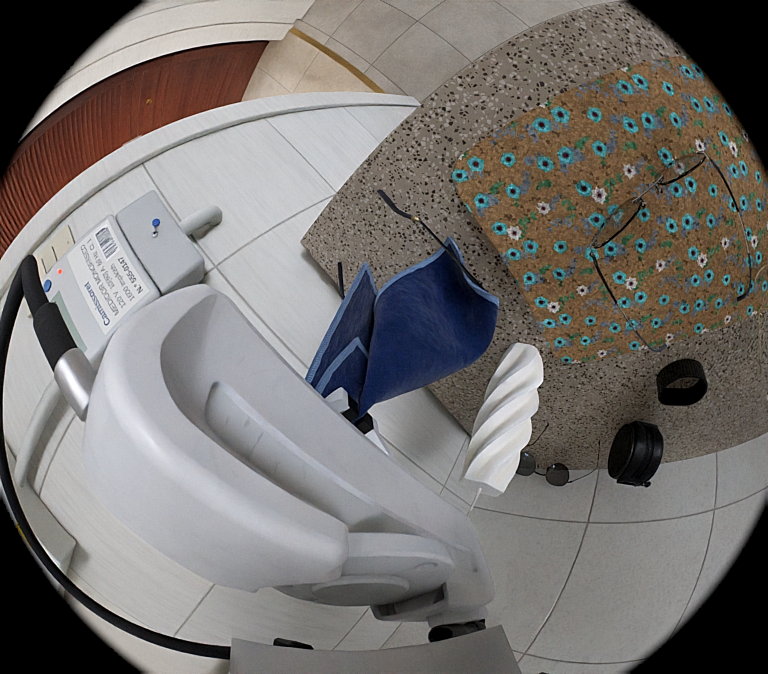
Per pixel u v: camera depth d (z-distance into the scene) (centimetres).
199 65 48.2
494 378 23.6
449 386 37.1
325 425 8.7
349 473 7.7
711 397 11.7
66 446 10.3
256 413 6.1
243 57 62.6
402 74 66.5
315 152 39.8
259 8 29.2
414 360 17.1
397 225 23.2
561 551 25.1
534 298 20.5
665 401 15.4
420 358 17.4
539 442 35.1
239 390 6.0
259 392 6.7
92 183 13.7
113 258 14.7
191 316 5.3
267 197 32.7
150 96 42.5
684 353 13.1
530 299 20.8
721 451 11.2
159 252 18.7
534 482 39.8
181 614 10.7
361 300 19.9
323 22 50.7
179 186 24.2
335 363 17.5
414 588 6.1
